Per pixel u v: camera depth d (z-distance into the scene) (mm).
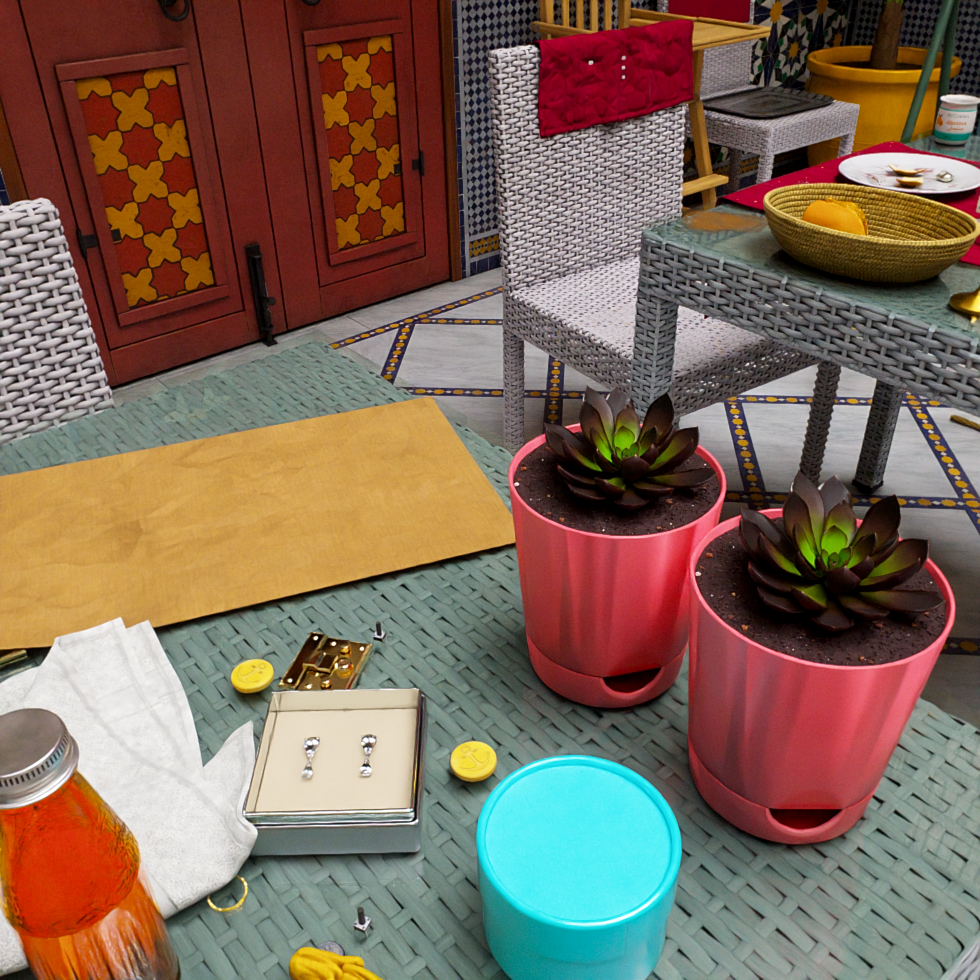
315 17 2504
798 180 1437
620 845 423
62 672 572
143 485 782
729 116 3119
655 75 1911
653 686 567
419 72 2770
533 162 1840
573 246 1967
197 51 2348
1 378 1038
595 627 529
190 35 2322
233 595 663
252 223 2629
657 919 406
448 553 697
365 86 2677
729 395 1709
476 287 3129
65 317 1059
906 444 2263
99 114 2262
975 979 517
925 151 1575
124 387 2586
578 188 1917
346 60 2608
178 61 2316
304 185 2683
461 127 2935
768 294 1177
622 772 453
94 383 1107
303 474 791
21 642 614
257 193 2602
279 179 2627
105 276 2431
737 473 2174
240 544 712
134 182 2379
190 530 728
